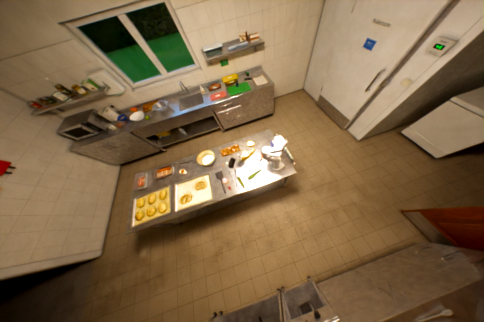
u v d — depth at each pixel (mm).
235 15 1900
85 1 1440
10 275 1365
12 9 1350
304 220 1949
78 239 1930
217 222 2102
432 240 1605
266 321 1369
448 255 1154
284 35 2310
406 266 1263
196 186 1514
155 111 2416
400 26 1370
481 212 1139
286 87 3290
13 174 1623
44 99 1864
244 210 2138
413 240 1671
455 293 872
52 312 1808
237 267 1778
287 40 2392
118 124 2250
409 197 1913
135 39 1862
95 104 2297
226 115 2628
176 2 1640
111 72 2011
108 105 2364
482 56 1334
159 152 2998
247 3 1835
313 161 2405
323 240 1798
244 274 1731
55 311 1809
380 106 1903
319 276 1623
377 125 2098
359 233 1782
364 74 1875
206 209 2004
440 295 878
